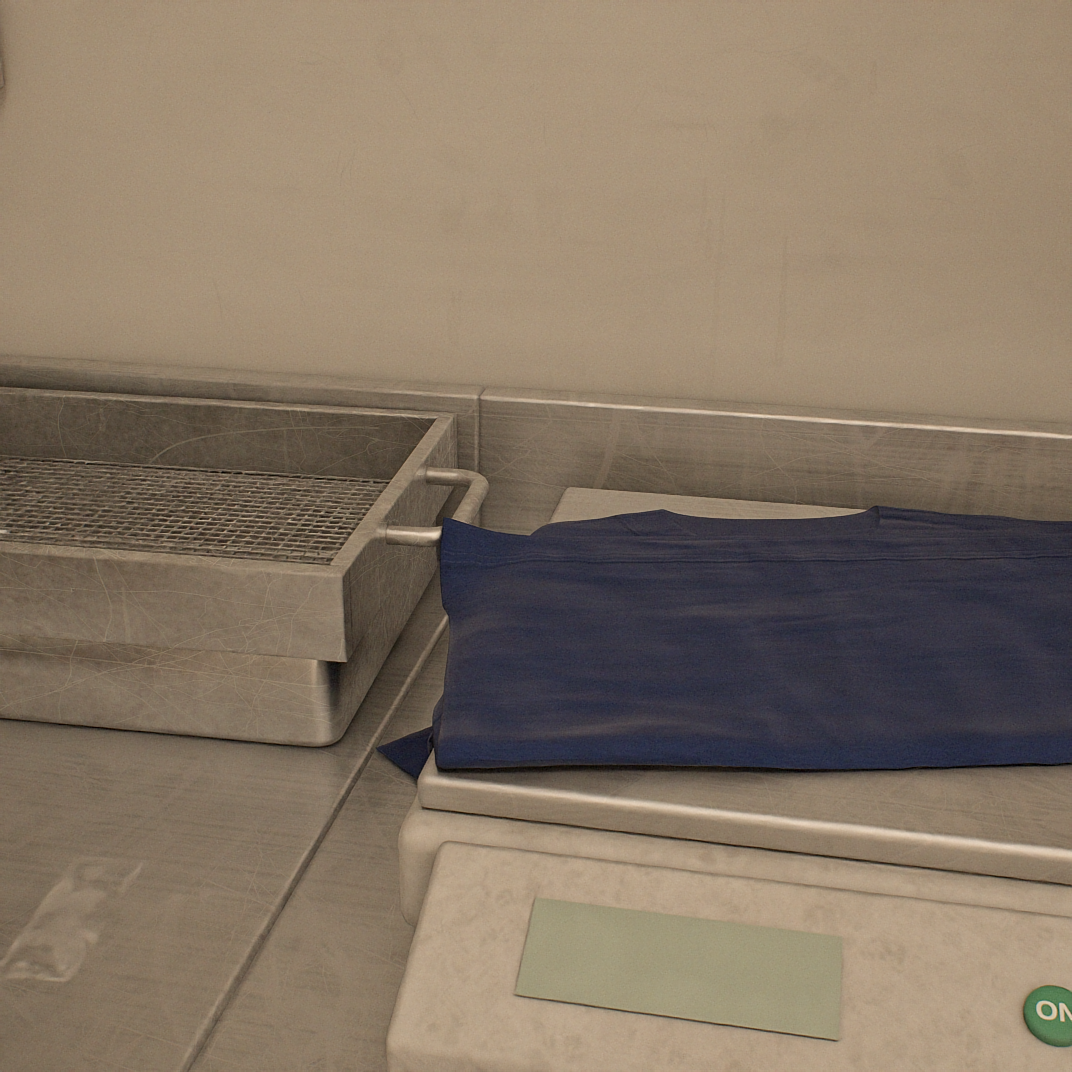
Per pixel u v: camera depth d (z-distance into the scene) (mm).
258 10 663
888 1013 373
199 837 505
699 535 597
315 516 717
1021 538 591
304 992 431
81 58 688
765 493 681
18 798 527
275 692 550
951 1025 369
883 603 532
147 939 453
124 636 542
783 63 627
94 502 673
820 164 640
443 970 390
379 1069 402
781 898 399
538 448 695
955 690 471
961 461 657
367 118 672
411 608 663
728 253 663
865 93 625
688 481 686
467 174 673
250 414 705
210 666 551
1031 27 603
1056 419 663
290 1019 420
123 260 724
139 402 712
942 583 549
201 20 670
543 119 657
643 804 417
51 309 742
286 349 725
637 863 414
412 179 679
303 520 657
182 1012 423
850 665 486
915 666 486
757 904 398
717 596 537
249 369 733
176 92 685
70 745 562
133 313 734
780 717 452
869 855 407
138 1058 405
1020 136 620
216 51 674
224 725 560
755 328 674
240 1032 415
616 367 695
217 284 719
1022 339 652
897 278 653
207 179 699
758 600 534
